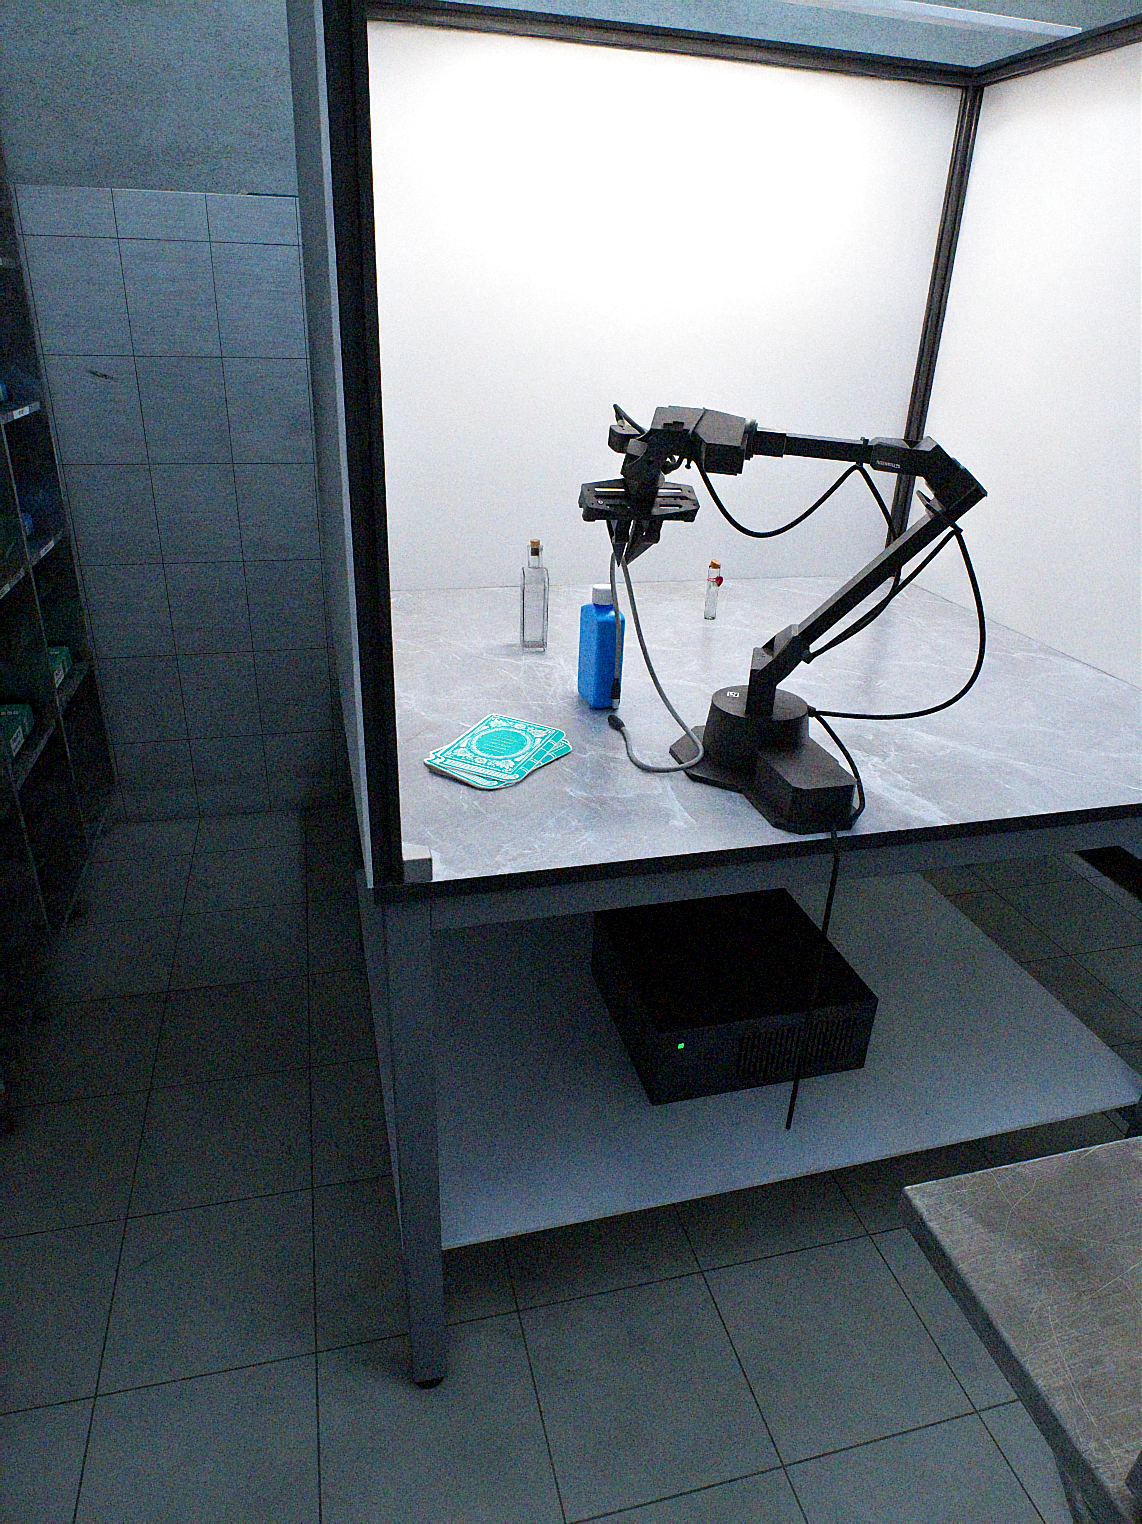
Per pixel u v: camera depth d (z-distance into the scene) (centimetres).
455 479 188.4
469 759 121.1
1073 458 167.0
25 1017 179.5
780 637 119.4
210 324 226.9
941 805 116.4
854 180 183.5
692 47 164.3
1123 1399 43.9
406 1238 119.5
